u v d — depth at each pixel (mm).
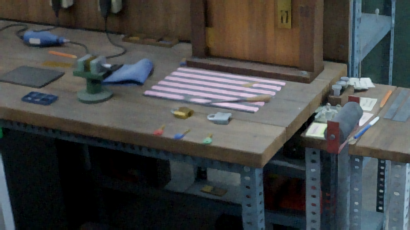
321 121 2105
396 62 4133
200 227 2985
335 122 1796
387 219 3342
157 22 2504
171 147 1906
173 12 2475
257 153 1850
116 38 2520
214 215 3069
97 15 2553
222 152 1873
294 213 2861
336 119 1838
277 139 1932
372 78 4202
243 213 1963
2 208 2015
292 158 2703
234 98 2112
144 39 2509
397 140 2034
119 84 2169
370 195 3515
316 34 2226
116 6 2480
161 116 2001
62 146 3132
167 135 1905
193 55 2334
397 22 4048
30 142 2411
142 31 2531
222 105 2068
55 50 2403
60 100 2060
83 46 2444
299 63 2256
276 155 2717
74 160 3191
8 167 2315
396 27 4059
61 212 2626
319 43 2262
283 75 2243
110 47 2443
